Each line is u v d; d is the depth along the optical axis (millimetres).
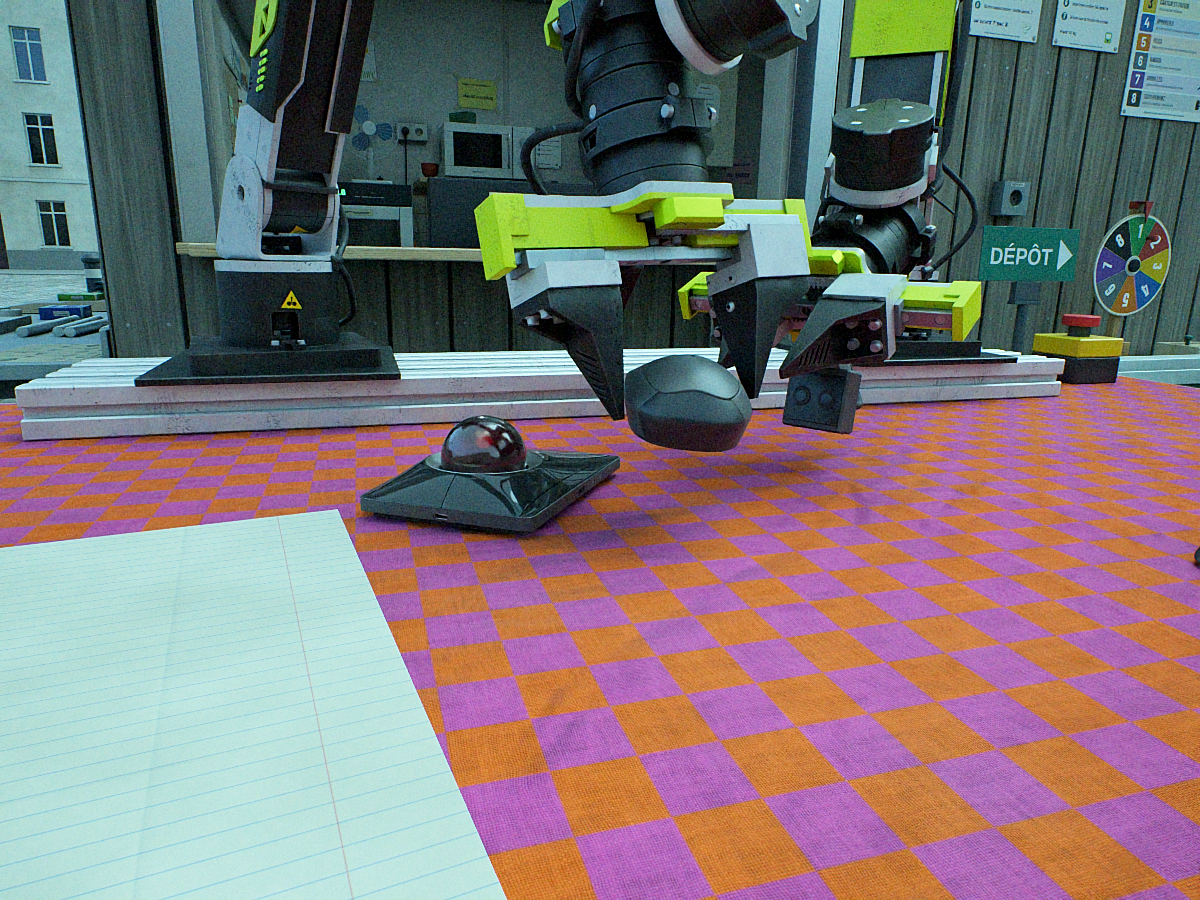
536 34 4217
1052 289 2059
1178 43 1986
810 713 241
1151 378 1279
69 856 179
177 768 210
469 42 4127
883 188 492
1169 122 2042
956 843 188
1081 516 436
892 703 248
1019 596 329
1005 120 1891
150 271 1422
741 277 398
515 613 305
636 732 230
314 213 618
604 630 292
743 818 195
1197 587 342
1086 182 2008
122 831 187
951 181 1886
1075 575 353
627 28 354
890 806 201
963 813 199
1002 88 1867
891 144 472
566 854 182
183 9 1277
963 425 675
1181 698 254
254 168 579
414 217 4252
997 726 236
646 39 355
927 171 508
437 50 4090
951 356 779
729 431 345
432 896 169
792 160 1747
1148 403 802
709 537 392
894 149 475
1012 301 1785
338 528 394
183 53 1291
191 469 495
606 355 349
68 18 1306
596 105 364
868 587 335
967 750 224
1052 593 333
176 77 1296
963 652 281
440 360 723
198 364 575
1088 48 1908
